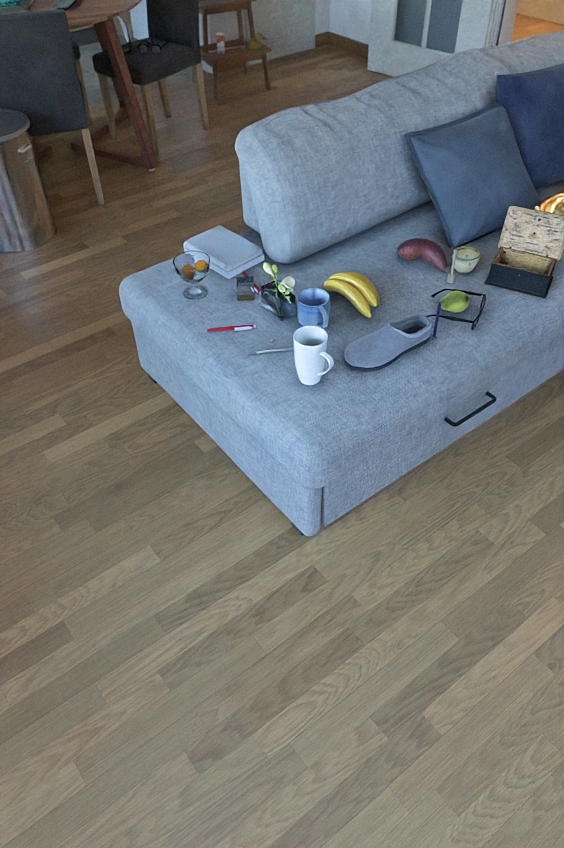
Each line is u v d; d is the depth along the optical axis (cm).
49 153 375.6
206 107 391.5
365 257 216.2
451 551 187.0
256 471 192.9
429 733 152.6
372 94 219.1
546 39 256.5
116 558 187.5
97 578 183.1
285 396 170.1
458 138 215.9
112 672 164.2
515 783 144.9
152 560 186.8
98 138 394.3
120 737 153.3
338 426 162.3
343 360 179.8
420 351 181.7
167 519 196.7
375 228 229.1
